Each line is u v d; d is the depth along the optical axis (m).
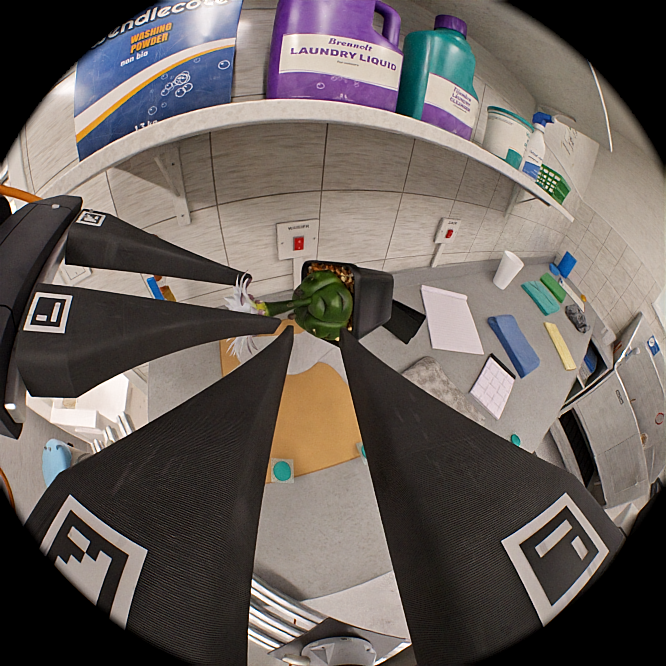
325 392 0.453
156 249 0.098
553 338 0.625
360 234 0.513
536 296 0.777
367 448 0.053
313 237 0.452
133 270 0.094
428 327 0.595
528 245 0.895
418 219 0.534
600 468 0.468
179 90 0.088
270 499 0.308
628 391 0.538
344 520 0.294
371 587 0.594
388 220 0.507
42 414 0.299
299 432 0.395
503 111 0.185
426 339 0.570
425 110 0.199
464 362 0.532
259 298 0.524
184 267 0.119
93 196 0.176
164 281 0.341
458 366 0.523
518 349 0.549
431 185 0.458
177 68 0.064
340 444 0.387
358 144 0.334
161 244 0.103
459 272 0.767
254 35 0.099
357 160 0.362
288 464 0.341
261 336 0.525
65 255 0.051
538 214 0.706
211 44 0.056
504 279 0.746
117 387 0.761
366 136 0.324
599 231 0.710
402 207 0.489
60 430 0.428
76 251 0.056
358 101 0.162
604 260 0.745
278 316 0.573
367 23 0.066
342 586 0.197
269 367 0.068
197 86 0.095
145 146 0.078
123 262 0.085
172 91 0.085
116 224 0.078
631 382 0.517
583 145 0.336
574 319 0.720
